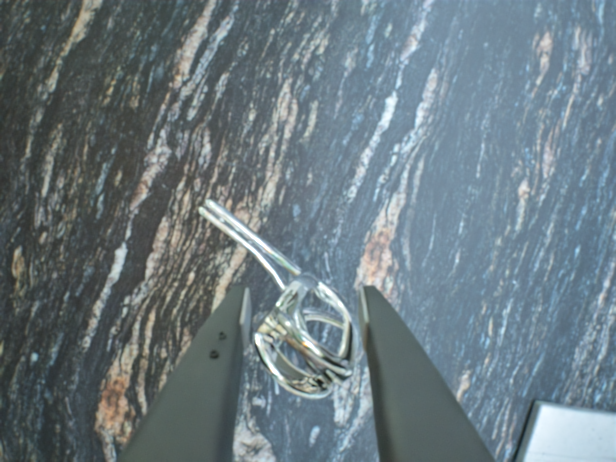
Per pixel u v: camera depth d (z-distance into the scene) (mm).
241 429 376
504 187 378
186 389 125
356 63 368
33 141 357
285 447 379
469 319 382
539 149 379
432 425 114
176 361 371
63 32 354
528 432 383
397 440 111
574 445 379
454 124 374
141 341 369
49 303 363
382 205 374
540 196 380
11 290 361
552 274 384
